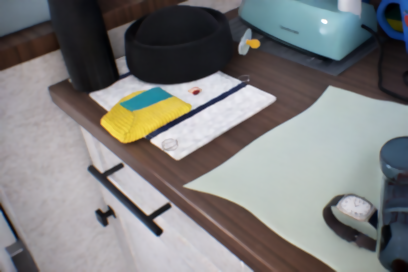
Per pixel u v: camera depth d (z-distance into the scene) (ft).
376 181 1.739
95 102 2.368
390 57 2.544
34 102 2.526
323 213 1.531
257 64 2.586
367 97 2.219
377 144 1.922
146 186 2.366
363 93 2.260
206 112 2.191
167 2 2.907
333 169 1.815
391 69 2.434
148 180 1.956
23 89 2.463
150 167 1.907
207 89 2.370
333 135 1.997
